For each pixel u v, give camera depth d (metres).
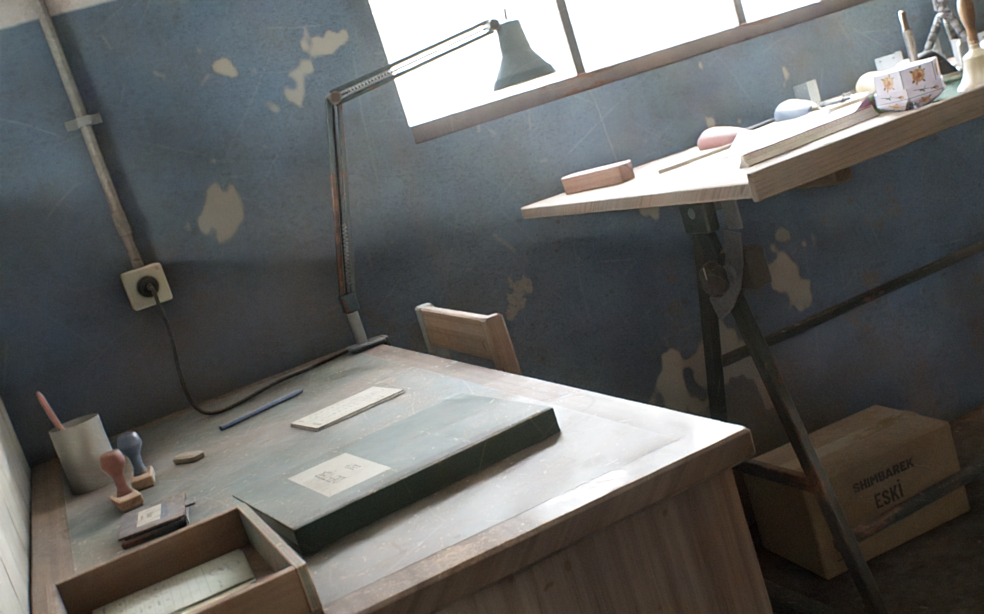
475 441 1.162
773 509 2.400
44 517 1.563
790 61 2.646
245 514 1.083
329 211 2.213
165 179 2.084
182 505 1.329
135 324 2.074
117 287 2.058
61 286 2.020
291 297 2.190
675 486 1.005
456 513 1.051
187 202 2.102
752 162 1.750
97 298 2.045
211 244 2.123
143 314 2.079
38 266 2.003
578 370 2.454
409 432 1.283
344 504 1.088
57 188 2.009
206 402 2.080
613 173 2.154
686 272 2.556
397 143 2.263
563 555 0.985
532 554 0.950
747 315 1.977
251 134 2.144
